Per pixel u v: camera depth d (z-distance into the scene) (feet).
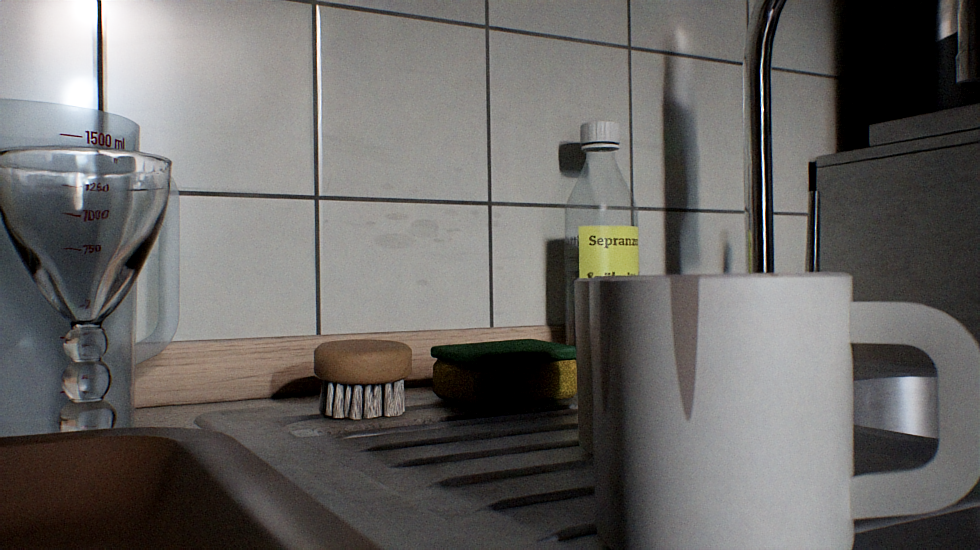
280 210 2.109
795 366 0.784
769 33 2.291
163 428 1.055
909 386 2.339
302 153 2.137
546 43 2.481
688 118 2.729
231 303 2.050
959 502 1.049
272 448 1.392
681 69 2.718
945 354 0.790
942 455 0.792
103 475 0.985
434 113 2.309
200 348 1.993
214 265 2.033
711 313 0.783
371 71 2.226
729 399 0.780
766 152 2.303
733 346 0.779
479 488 1.187
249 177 2.074
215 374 2.008
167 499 0.894
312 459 1.299
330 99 2.173
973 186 2.452
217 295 2.035
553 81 2.490
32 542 0.877
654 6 2.670
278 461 1.262
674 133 2.701
